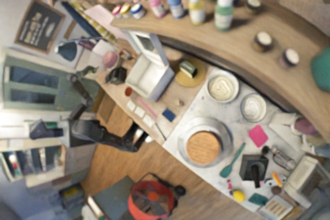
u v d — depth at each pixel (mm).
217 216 1120
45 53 821
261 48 121
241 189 425
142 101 723
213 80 509
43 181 1148
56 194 2075
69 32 944
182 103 587
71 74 531
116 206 1142
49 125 1290
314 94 80
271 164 372
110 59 738
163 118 653
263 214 315
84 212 951
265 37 105
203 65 561
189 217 1301
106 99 2218
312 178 178
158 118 667
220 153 433
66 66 1211
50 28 693
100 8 367
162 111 659
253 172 357
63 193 2149
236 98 491
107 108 2182
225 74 462
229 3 97
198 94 577
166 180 1535
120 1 452
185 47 576
